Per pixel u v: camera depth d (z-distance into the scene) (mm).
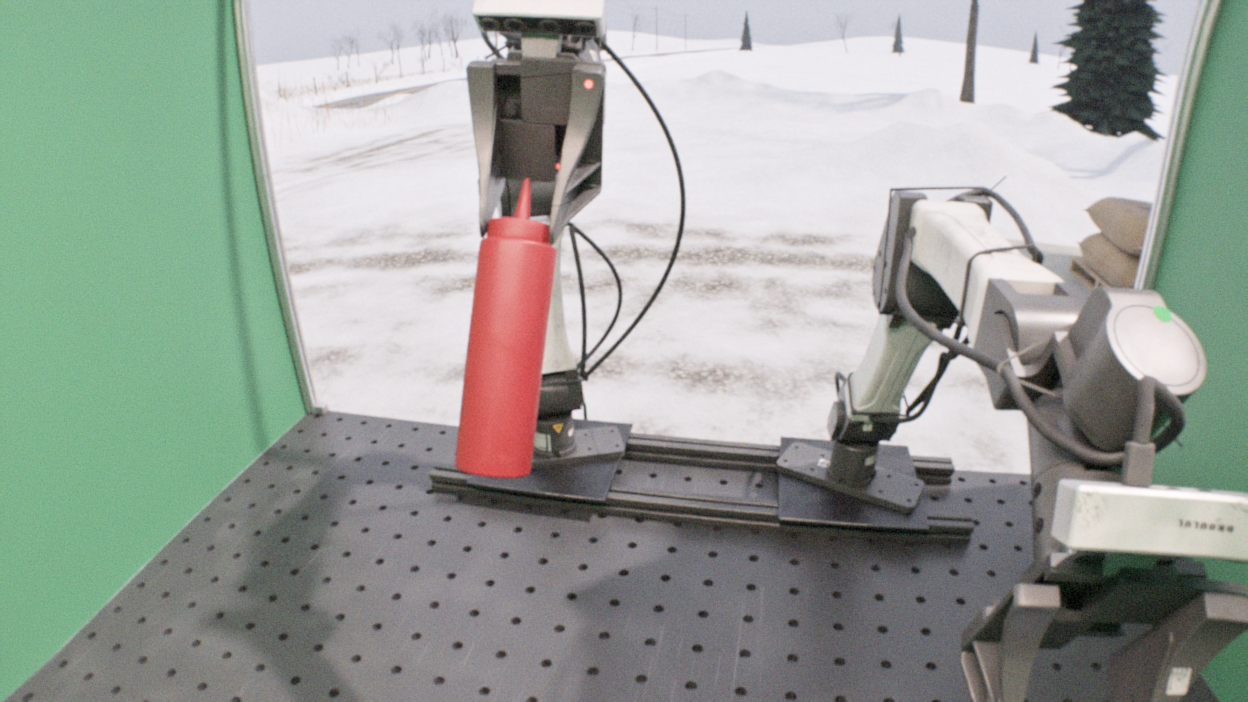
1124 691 264
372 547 855
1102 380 265
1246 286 556
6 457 589
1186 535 202
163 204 806
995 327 368
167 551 828
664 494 900
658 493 902
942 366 638
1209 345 616
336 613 746
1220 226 599
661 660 684
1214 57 600
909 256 519
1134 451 219
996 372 339
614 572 810
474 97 455
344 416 1167
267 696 626
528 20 428
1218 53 594
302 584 788
